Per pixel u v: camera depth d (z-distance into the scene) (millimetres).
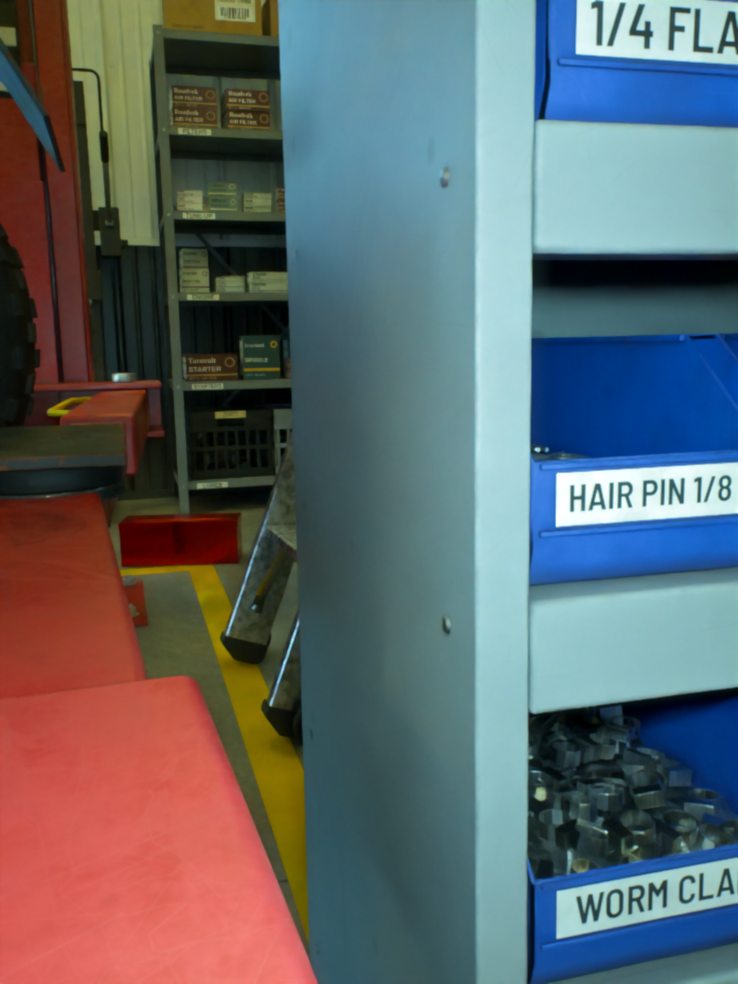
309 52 539
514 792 348
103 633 333
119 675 290
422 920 423
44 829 180
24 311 1026
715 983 388
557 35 322
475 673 338
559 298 707
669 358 433
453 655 359
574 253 325
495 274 315
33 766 206
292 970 138
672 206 329
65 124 2026
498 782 346
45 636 331
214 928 148
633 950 390
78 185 2054
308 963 143
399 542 421
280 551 1794
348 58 456
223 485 3597
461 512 341
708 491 368
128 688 252
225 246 3896
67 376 2104
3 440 742
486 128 307
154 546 2736
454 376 339
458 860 369
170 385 3765
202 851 170
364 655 499
